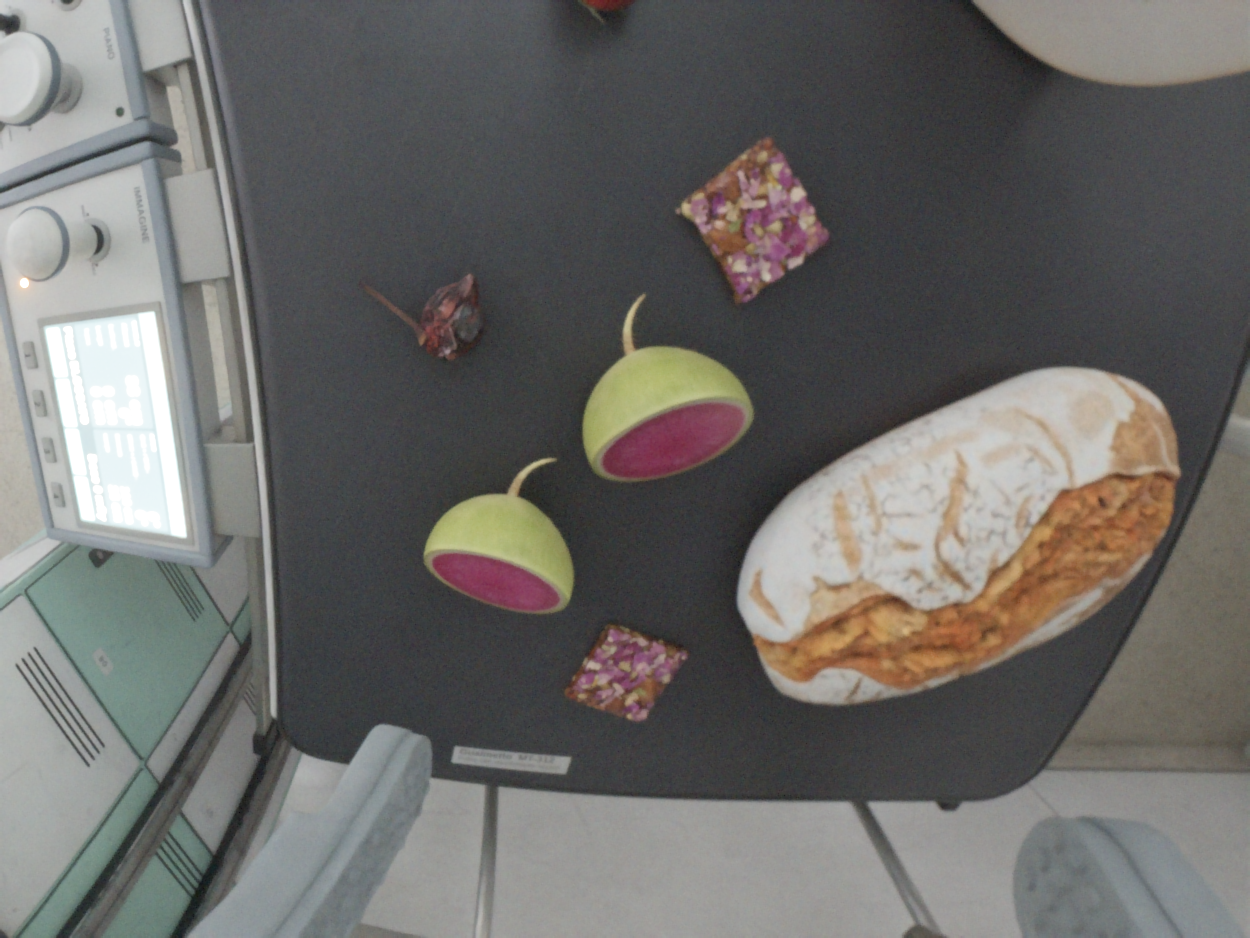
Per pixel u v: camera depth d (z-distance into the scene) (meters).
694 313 0.186
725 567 0.198
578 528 0.246
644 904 0.584
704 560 0.205
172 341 0.423
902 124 0.094
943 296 0.099
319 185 0.278
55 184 0.445
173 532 0.483
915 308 0.110
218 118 0.299
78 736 0.584
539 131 0.206
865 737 0.144
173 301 0.412
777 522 0.161
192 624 0.802
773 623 0.155
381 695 0.343
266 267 0.310
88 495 0.535
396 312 0.271
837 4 0.096
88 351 0.483
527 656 0.278
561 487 0.248
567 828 0.814
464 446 0.274
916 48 0.079
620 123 0.182
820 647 0.134
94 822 0.539
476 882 0.795
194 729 0.699
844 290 0.133
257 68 0.274
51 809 0.517
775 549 0.158
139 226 0.415
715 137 0.156
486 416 0.263
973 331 0.091
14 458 1.709
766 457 0.175
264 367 0.333
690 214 0.171
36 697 0.576
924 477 0.099
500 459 0.264
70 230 0.387
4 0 0.419
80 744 0.581
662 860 0.639
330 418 0.315
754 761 0.194
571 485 0.244
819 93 0.116
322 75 0.256
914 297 0.109
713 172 0.162
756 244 0.154
